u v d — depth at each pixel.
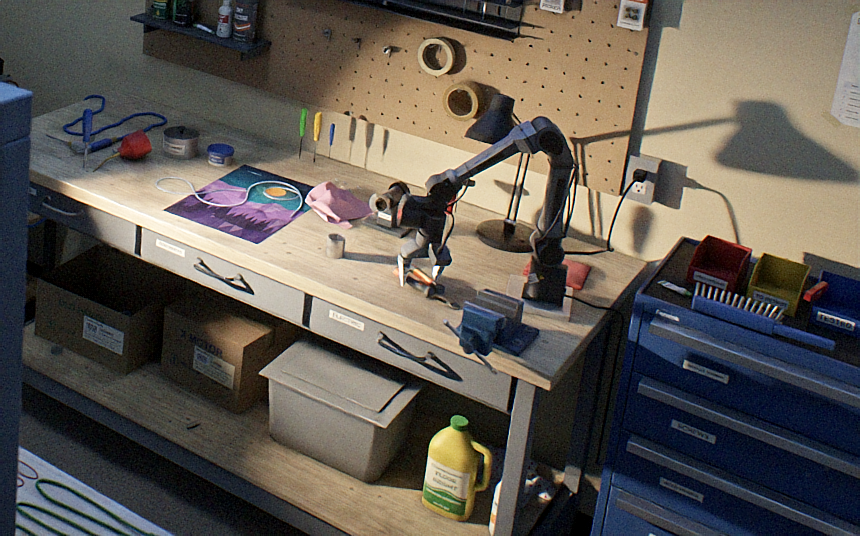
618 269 2.969
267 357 3.396
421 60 3.266
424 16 3.246
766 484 2.541
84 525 1.911
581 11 3.013
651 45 2.947
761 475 2.544
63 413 3.683
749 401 2.533
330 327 2.842
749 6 2.798
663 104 2.954
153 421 3.275
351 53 3.431
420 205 2.697
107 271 3.850
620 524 2.754
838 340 2.523
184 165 3.392
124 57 3.976
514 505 2.632
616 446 2.727
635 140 3.010
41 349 3.581
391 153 3.434
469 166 2.675
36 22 4.192
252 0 3.508
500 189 3.252
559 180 2.672
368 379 3.185
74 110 3.754
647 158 2.971
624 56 2.968
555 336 2.620
